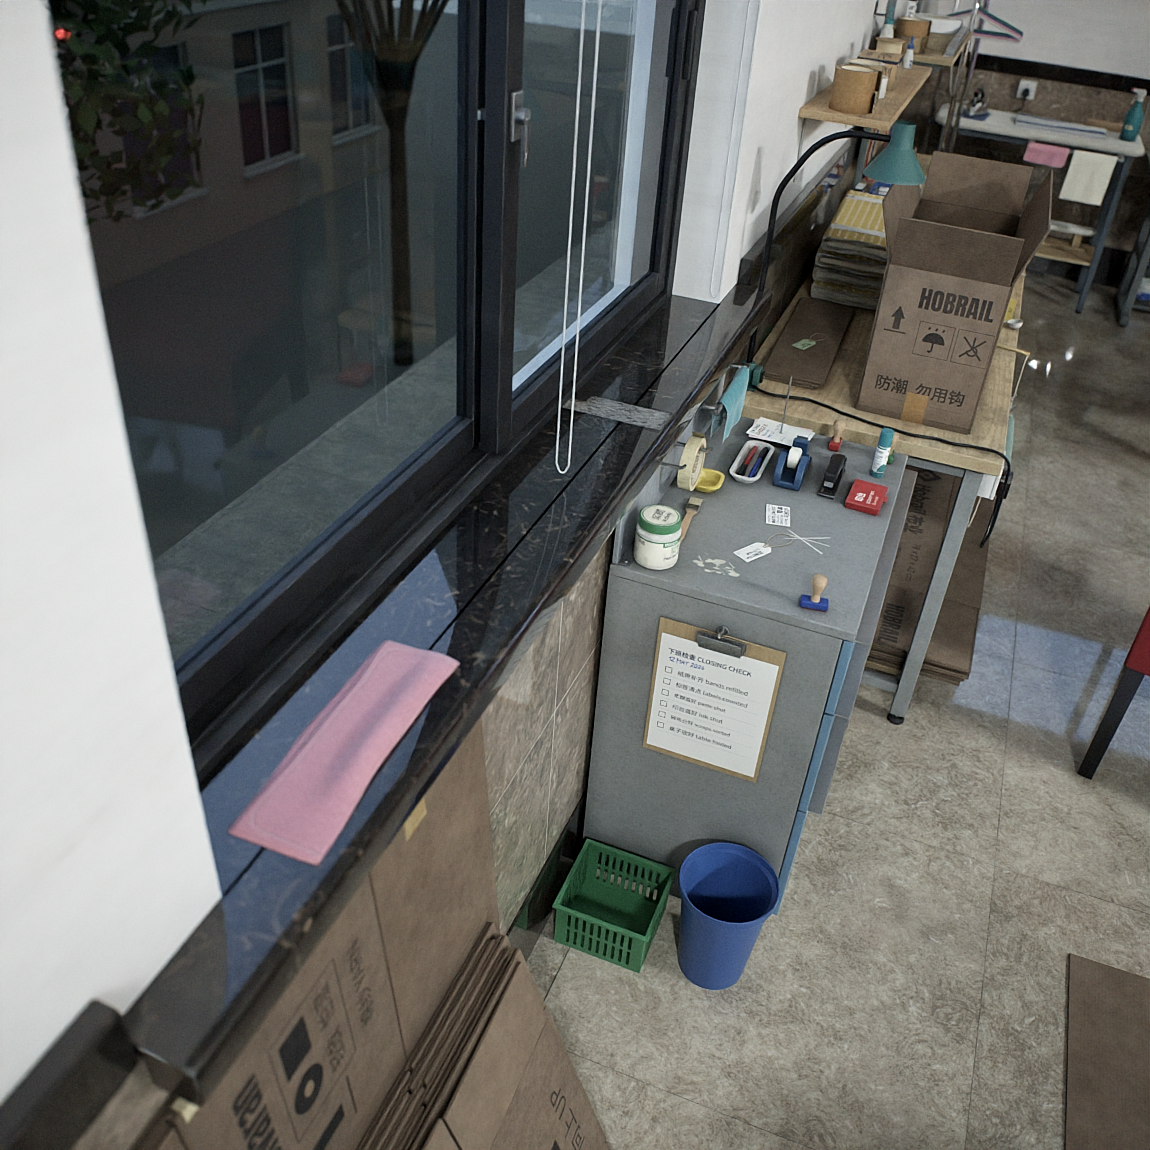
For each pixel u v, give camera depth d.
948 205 2.632
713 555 1.866
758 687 1.833
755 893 2.039
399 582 1.351
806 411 2.370
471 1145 1.310
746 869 2.041
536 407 1.695
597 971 2.070
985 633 3.063
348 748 1.096
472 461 1.587
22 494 0.606
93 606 0.688
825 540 1.930
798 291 3.020
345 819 1.021
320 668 1.206
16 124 0.533
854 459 2.196
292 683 1.177
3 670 0.627
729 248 2.200
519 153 1.379
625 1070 1.902
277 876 0.964
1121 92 5.288
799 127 2.587
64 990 0.761
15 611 0.624
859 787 2.525
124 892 0.801
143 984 0.858
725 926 1.890
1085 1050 1.973
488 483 1.568
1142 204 5.519
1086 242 5.723
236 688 1.146
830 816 2.443
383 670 1.204
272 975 0.890
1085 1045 1.982
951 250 2.112
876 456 2.115
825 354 2.603
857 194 3.223
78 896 0.749
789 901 2.237
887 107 2.612
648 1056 1.927
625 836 2.174
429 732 1.132
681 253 2.220
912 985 2.081
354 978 1.148
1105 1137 1.831
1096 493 3.806
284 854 0.986
